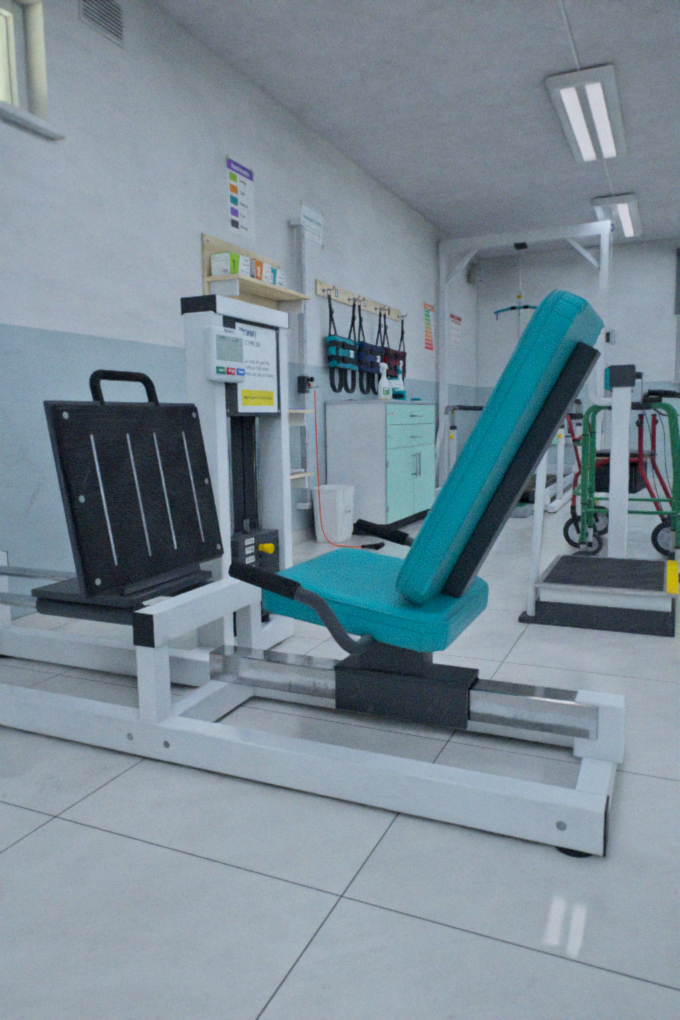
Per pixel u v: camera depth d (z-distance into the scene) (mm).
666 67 3696
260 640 1986
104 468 1668
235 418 2352
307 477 4340
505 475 1408
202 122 3392
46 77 2556
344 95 3957
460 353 7604
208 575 1950
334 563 1636
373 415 4551
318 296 4552
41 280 2568
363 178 5126
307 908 1120
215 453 2078
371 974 985
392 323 5754
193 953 1029
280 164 4063
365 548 4218
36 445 2575
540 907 1114
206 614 1742
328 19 3203
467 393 7921
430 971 988
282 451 2421
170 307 3227
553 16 3207
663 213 6387
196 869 1222
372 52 3497
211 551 1995
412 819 1363
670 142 4719
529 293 7910
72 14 2653
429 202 5950
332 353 4606
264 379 2299
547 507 5701
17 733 1770
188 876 1203
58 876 1209
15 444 2492
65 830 1345
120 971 997
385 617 1358
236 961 1012
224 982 975
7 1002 947
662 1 3104
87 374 2786
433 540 1309
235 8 3106
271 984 970
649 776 1511
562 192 5740
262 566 2327
